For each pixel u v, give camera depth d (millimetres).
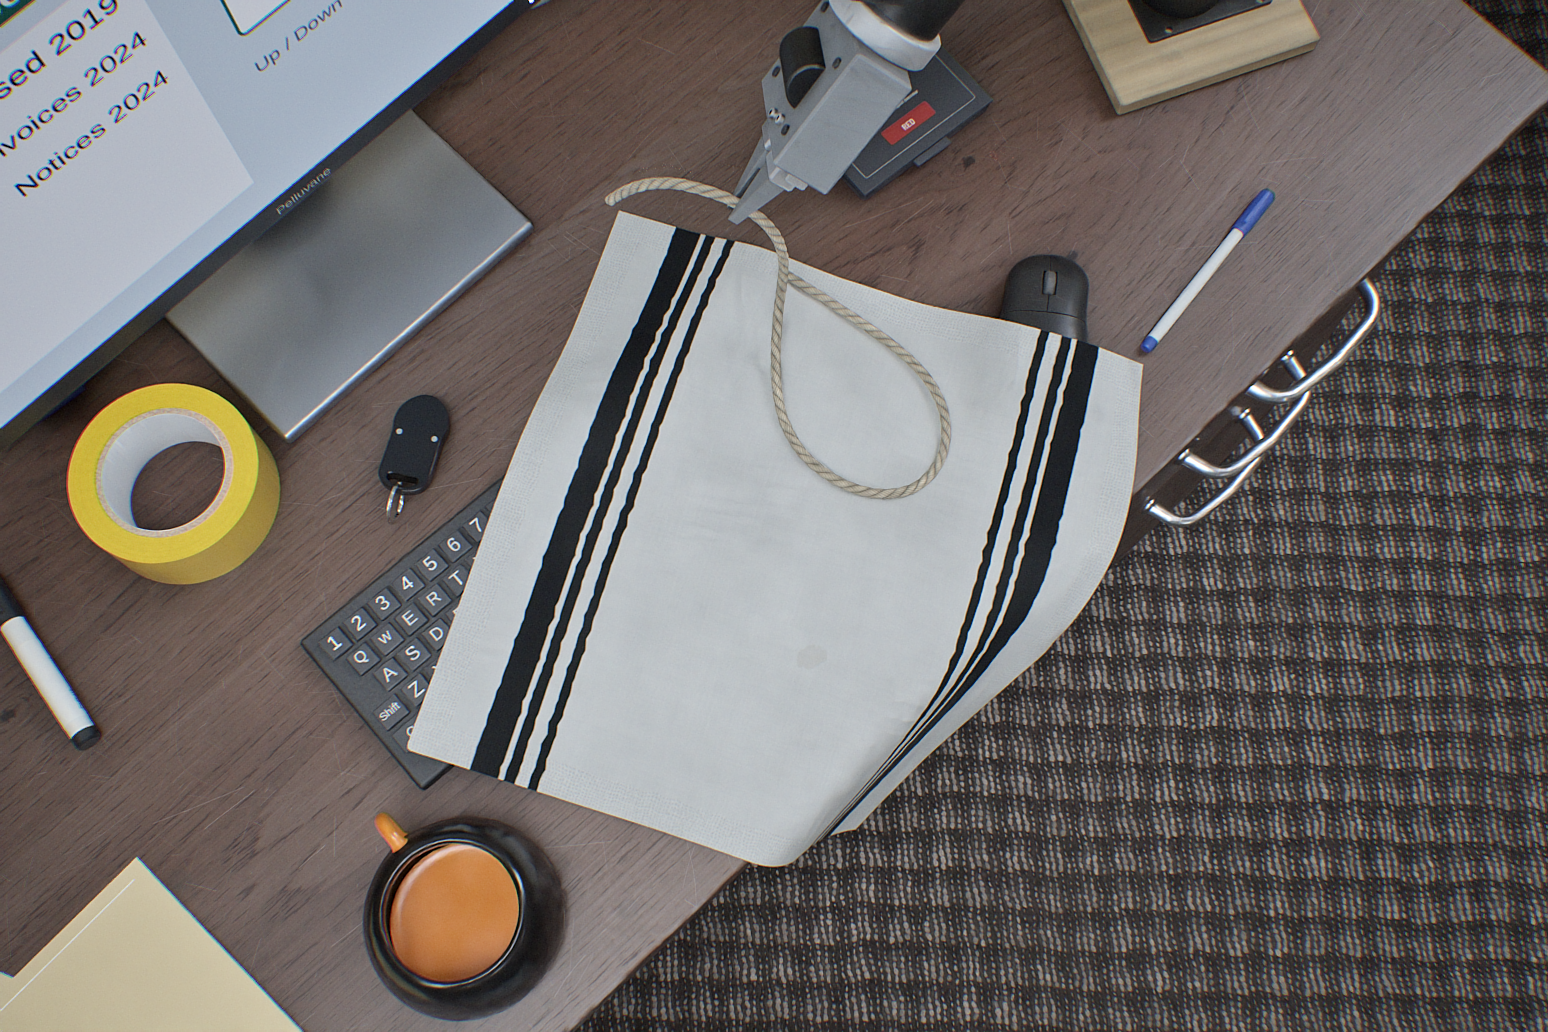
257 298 1134
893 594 1065
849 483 1082
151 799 1048
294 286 1137
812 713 1057
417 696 1051
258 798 1049
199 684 1070
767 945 1743
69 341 976
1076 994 1730
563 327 1141
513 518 1084
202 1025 1005
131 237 951
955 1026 1720
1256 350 1138
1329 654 1834
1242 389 1131
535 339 1139
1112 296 1149
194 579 1081
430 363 1134
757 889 1760
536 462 1094
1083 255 1158
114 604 1085
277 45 927
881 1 854
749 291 1129
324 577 1090
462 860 1027
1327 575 1860
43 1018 1007
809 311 1132
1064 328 1100
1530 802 1788
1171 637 1839
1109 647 1836
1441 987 1733
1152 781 1794
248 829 1043
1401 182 1175
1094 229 1164
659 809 1046
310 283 1137
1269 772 1797
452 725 1044
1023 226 1164
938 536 1087
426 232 1149
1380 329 1946
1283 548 1869
